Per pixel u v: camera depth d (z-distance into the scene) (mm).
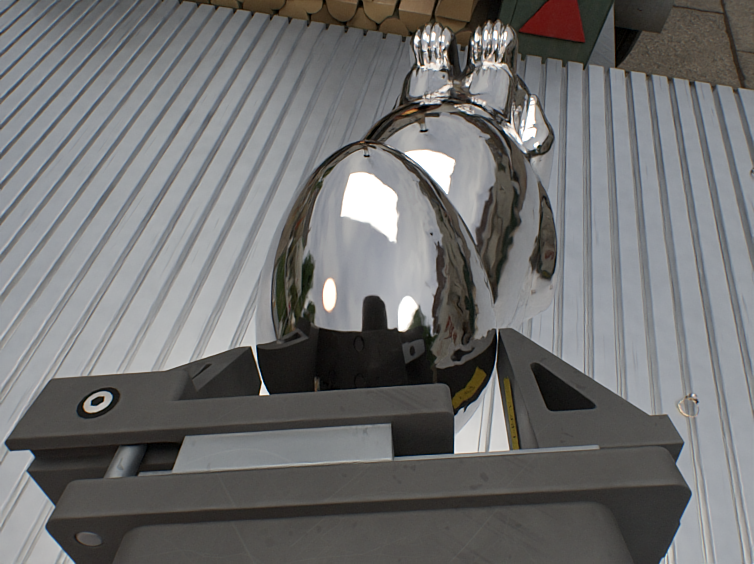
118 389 104
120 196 635
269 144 711
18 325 544
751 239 632
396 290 118
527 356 139
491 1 1375
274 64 792
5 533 427
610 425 116
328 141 701
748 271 602
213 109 739
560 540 75
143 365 513
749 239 636
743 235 632
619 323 567
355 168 122
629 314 564
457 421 137
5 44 799
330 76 780
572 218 638
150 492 84
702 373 528
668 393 514
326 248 119
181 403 100
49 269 573
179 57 804
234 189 647
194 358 525
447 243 125
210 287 566
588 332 563
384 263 117
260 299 138
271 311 131
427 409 93
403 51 822
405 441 97
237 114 743
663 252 613
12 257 579
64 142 690
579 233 625
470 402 137
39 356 515
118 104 733
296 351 126
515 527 77
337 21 1268
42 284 566
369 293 117
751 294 584
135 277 570
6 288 560
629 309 568
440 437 97
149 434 96
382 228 118
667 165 696
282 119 741
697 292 583
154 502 82
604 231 628
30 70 771
